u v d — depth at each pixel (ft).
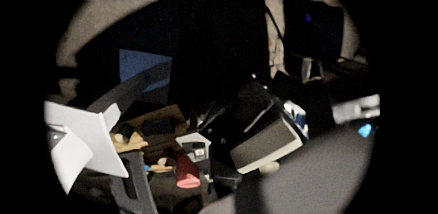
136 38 2.104
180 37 2.318
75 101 2.445
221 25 2.305
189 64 2.722
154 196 6.817
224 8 2.081
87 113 0.577
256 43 2.660
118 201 1.704
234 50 2.698
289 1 2.012
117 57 2.217
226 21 2.264
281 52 2.885
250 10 2.155
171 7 1.896
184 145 0.956
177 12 1.986
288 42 2.722
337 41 2.764
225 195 0.256
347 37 2.641
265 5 2.092
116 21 1.742
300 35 2.613
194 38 2.388
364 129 0.904
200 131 0.318
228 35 2.462
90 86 2.382
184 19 2.104
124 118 3.219
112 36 1.905
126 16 1.754
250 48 2.721
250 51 2.768
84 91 2.393
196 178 1.914
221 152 0.349
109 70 2.328
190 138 0.916
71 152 0.557
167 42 2.324
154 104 3.173
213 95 2.072
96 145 0.759
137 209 1.653
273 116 0.249
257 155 0.264
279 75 0.192
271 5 2.093
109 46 2.009
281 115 0.243
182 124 1.891
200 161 1.158
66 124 0.568
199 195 7.383
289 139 0.215
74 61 1.834
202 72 2.902
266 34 2.543
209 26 2.282
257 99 0.234
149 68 2.540
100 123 0.646
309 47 2.865
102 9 1.448
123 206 1.669
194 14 2.076
